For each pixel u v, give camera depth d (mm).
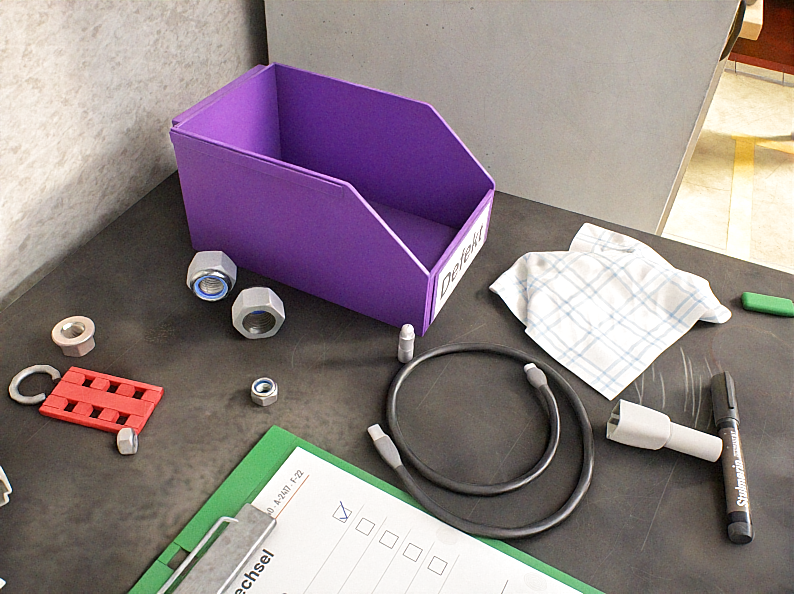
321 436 489
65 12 576
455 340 565
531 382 527
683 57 648
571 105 723
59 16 571
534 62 710
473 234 601
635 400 528
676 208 2505
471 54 732
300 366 536
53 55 579
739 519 438
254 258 602
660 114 691
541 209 710
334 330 567
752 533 433
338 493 451
